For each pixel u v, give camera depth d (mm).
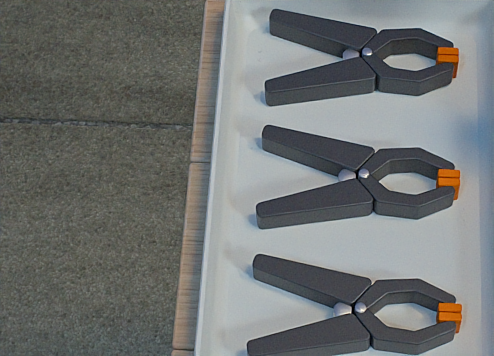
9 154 1660
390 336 718
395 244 762
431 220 769
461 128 797
